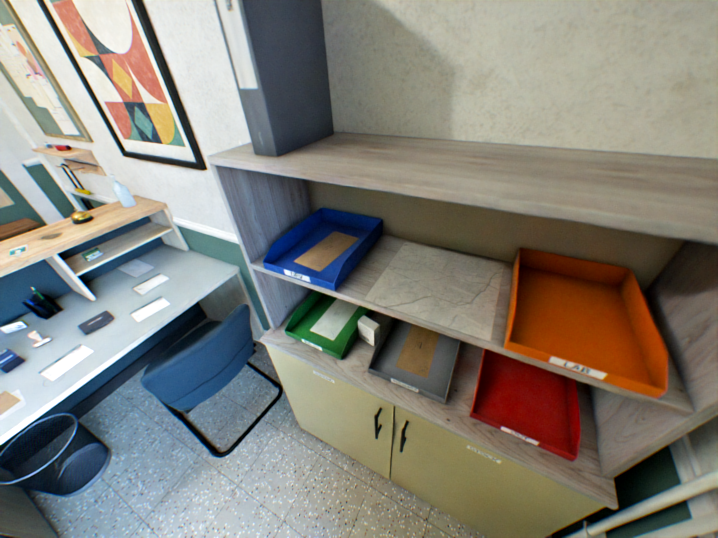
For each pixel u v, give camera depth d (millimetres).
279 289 1035
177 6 868
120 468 1461
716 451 557
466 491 979
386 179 501
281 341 1031
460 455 846
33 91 1555
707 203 381
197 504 1329
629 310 642
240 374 1879
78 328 1280
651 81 513
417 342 1000
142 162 1476
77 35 1137
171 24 915
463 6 572
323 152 665
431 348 977
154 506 1329
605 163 528
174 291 1467
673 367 540
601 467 681
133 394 1791
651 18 474
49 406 1003
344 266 767
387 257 873
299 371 1063
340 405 1068
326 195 1011
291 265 850
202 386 1261
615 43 507
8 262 1148
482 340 607
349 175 526
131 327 1273
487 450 757
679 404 484
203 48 911
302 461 1457
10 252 1206
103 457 1500
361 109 787
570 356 563
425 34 626
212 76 957
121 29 1012
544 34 542
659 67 500
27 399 1009
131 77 1131
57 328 1284
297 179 969
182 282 1526
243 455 1489
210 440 1555
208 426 1616
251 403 1716
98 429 1624
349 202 981
